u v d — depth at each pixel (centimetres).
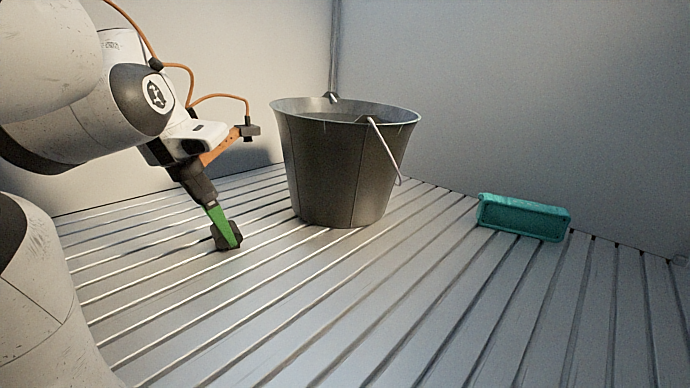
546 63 74.8
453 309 50.3
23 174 59.3
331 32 106.7
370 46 101.5
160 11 68.0
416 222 76.2
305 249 61.9
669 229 69.2
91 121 35.1
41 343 23.0
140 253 56.4
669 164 66.6
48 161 36.9
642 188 70.2
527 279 59.2
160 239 60.8
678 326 51.2
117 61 37.6
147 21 66.7
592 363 43.1
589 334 47.9
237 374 37.3
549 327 48.5
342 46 107.8
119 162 70.7
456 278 59.1
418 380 39.3
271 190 85.9
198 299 47.6
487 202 74.6
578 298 55.7
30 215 22.2
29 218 21.9
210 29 76.9
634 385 40.6
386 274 57.0
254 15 84.3
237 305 47.2
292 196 72.6
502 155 86.0
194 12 73.1
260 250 60.3
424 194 95.0
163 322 43.2
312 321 45.6
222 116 86.1
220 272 53.6
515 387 40.2
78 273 50.4
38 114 23.4
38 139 35.0
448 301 51.9
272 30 89.8
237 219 70.2
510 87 80.6
